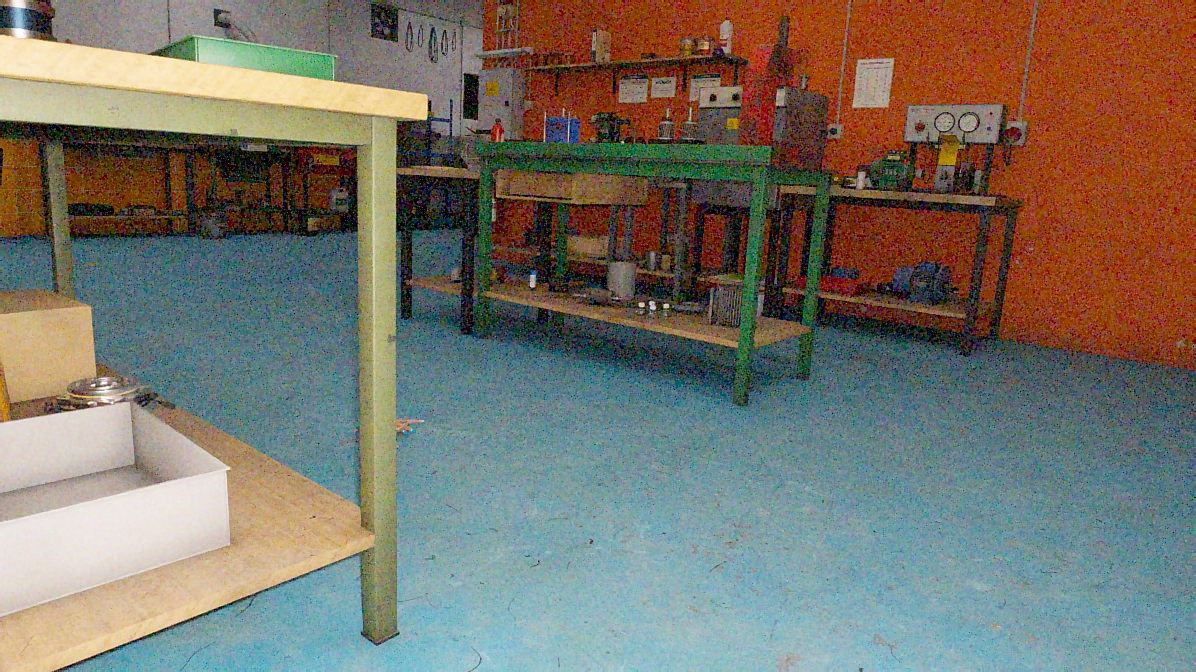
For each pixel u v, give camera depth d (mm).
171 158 7323
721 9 4898
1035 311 3947
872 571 1479
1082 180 3740
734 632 1252
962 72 4032
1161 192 3538
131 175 7071
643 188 3307
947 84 4087
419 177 3523
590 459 1996
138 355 2771
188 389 2398
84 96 747
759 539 1592
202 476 1023
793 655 1197
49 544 894
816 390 2810
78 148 6643
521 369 2881
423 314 3868
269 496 1235
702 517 1683
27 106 712
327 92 918
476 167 3466
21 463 1189
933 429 2411
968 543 1620
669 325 2760
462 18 9769
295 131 928
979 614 1341
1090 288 3774
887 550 1570
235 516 1158
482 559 1446
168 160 7239
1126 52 3557
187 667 1084
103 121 764
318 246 6803
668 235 4953
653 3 5223
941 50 4085
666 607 1316
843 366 3223
